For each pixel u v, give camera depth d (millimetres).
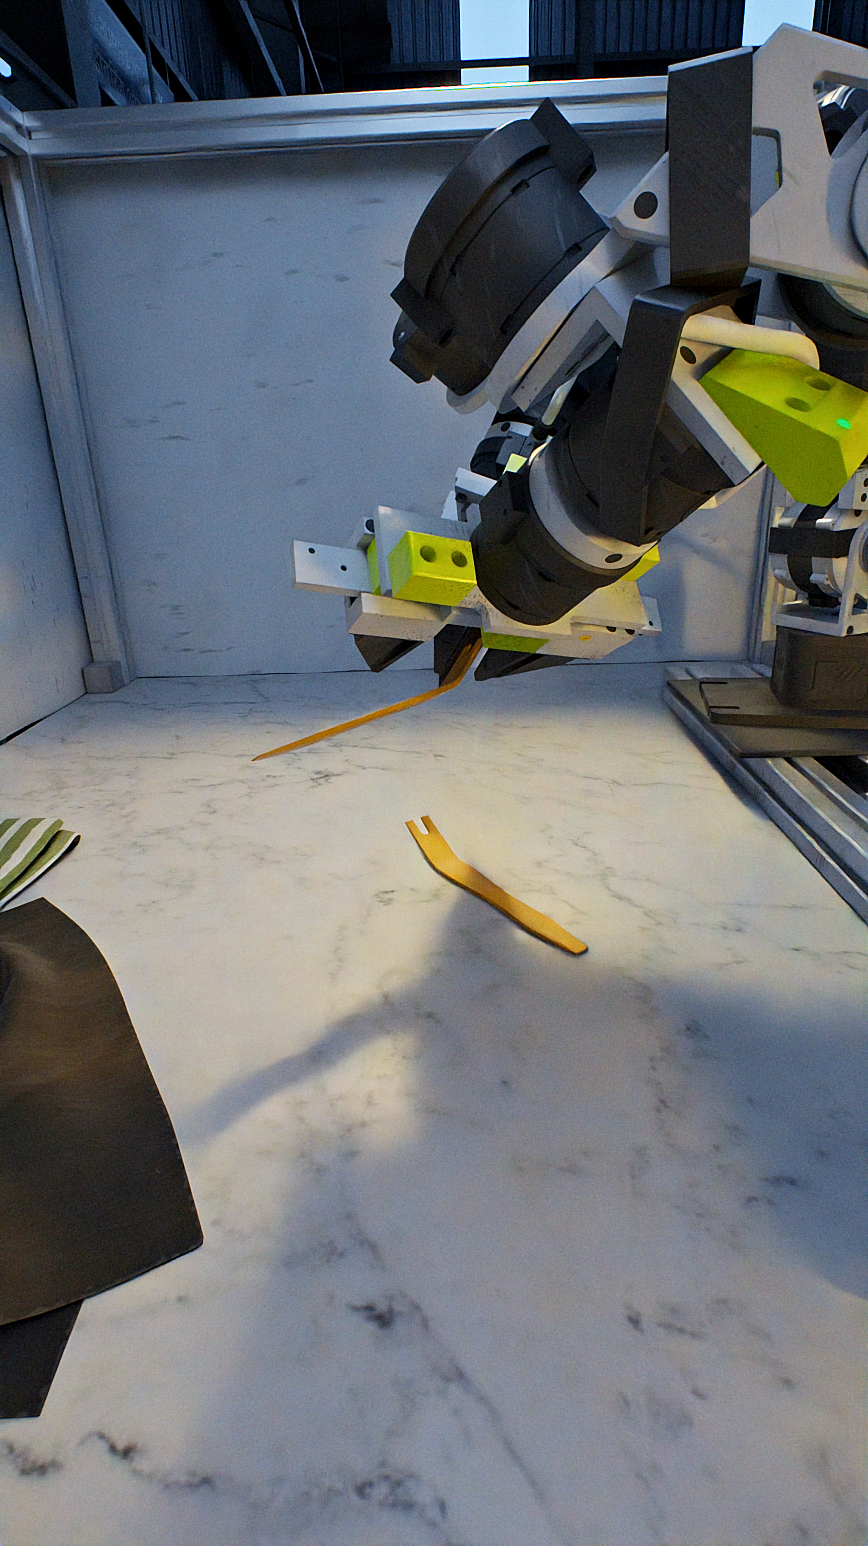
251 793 696
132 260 935
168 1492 216
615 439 248
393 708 443
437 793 680
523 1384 239
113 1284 272
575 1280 269
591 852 566
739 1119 332
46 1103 332
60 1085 350
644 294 224
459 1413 232
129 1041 391
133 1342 255
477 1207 297
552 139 249
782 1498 210
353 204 911
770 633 1037
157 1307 265
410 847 585
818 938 455
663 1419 229
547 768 727
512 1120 336
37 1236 279
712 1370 240
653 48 11155
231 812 658
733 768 686
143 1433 230
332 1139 330
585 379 476
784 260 221
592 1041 381
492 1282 269
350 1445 225
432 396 985
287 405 989
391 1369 244
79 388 970
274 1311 263
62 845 584
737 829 593
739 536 1033
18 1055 361
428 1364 245
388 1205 299
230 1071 370
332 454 1014
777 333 242
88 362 980
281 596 1079
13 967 419
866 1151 314
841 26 10651
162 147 859
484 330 264
